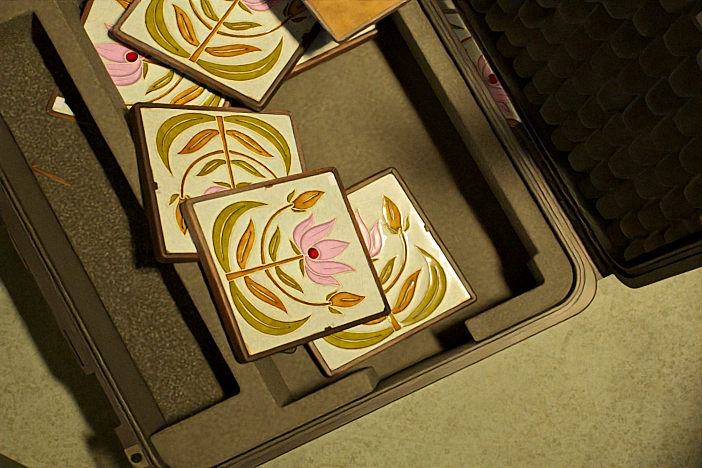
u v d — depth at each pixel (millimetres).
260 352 1031
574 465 1176
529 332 1032
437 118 1169
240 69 1119
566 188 1025
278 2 1139
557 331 1191
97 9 1153
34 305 1191
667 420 1182
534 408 1182
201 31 1126
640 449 1178
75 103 1134
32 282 1193
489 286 1151
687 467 1177
